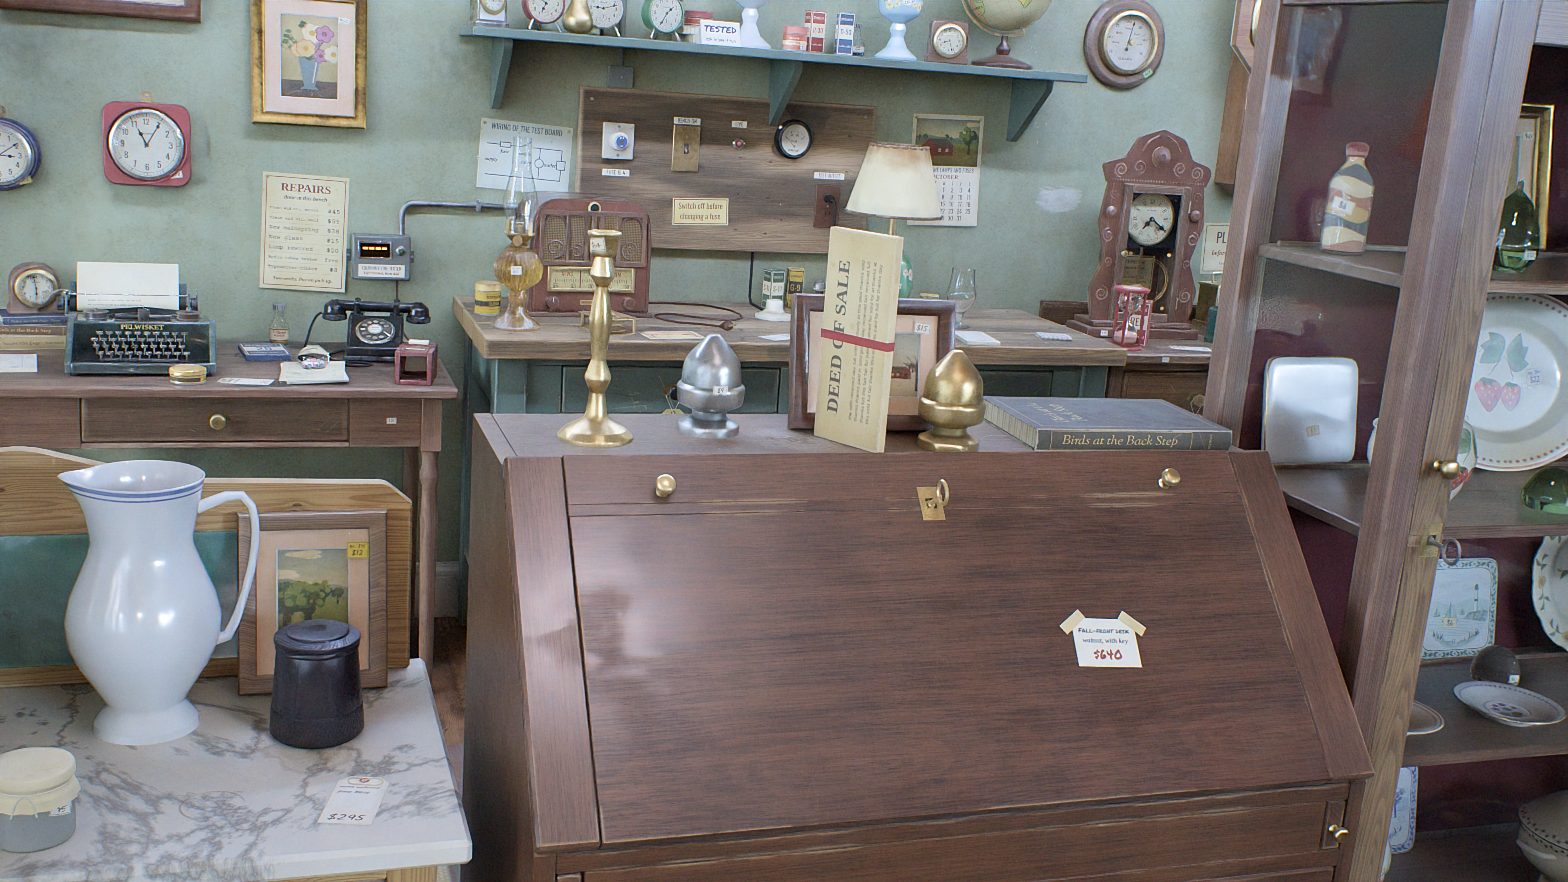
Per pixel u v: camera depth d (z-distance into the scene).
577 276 3.704
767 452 1.721
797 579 1.598
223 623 1.732
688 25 3.821
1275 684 1.704
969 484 1.715
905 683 1.577
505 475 1.564
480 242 3.903
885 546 1.647
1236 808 1.655
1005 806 1.544
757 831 1.463
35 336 3.480
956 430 1.788
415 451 3.896
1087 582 1.698
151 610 1.528
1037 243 4.388
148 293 3.472
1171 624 1.703
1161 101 4.400
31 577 1.656
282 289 3.782
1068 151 4.348
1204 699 1.669
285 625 1.720
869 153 3.952
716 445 1.735
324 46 3.655
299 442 3.361
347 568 1.739
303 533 1.721
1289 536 1.808
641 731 1.474
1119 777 1.595
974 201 4.291
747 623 1.558
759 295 4.168
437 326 3.921
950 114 4.210
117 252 3.646
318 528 1.720
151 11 3.508
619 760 1.454
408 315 3.736
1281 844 1.687
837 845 1.509
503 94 3.831
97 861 1.349
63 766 1.367
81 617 1.529
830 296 1.772
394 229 3.829
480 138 3.838
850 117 4.101
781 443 1.767
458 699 3.590
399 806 1.486
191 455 3.812
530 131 3.872
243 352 3.567
